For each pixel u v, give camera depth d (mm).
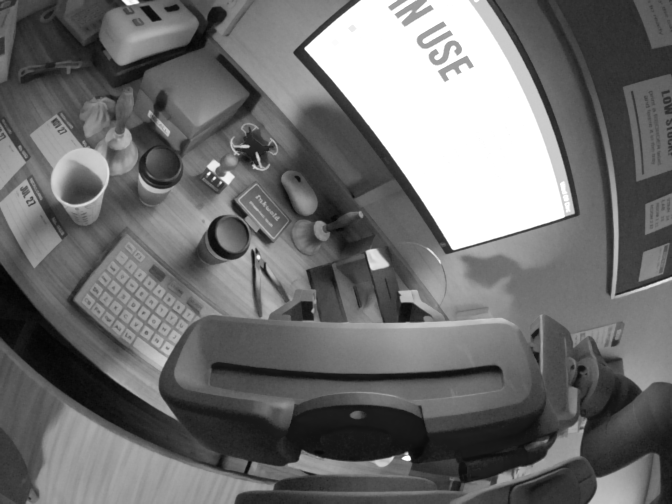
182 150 400
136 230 343
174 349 119
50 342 558
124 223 331
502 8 258
